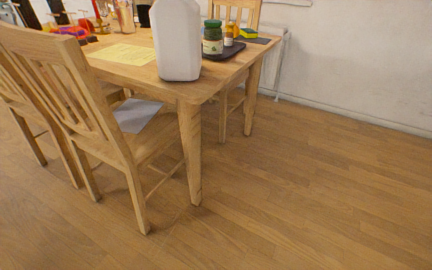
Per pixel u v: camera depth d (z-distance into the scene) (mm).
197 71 703
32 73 731
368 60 1638
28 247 971
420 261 974
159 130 960
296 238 1038
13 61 679
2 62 779
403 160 1498
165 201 1182
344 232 1069
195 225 1077
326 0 1567
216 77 753
